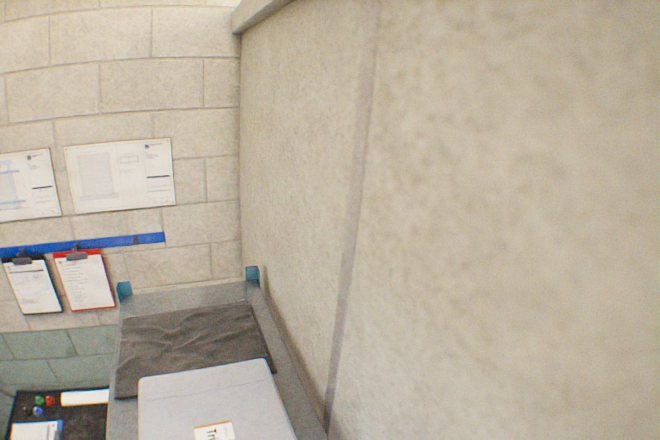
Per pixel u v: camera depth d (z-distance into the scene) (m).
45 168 1.046
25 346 1.238
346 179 0.474
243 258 1.525
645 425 0.119
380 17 0.350
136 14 0.993
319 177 0.567
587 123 0.163
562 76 0.173
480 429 0.255
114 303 1.342
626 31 0.127
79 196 1.144
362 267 0.453
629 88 0.134
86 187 1.145
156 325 0.809
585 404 0.164
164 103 1.165
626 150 0.142
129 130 1.147
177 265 1.438
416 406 0.351
